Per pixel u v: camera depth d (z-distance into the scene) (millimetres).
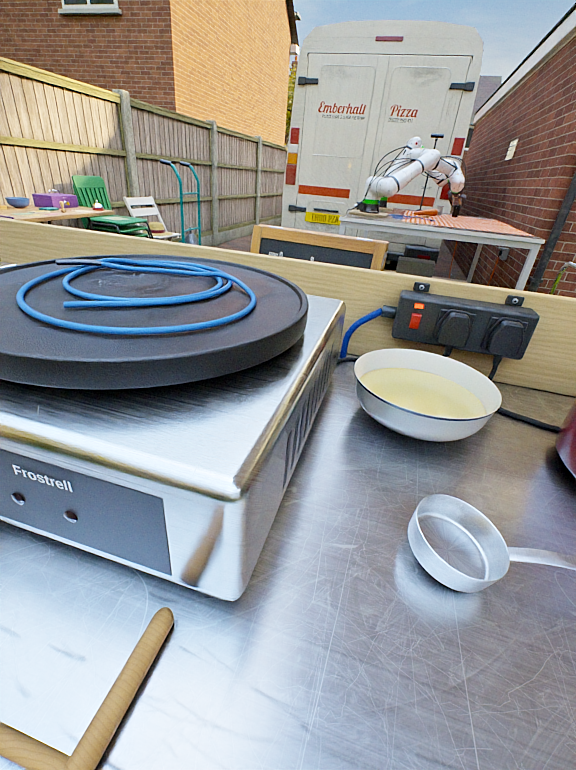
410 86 3906
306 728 212
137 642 235
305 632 256
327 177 4513
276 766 197
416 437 426
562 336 559
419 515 337
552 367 583
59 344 272
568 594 296
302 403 325
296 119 4331
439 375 543
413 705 225
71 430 232
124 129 3759
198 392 282
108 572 282
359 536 329
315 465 405
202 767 195
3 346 263
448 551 315
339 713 219
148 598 268
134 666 219
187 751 199
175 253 678
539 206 3133
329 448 433
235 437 238
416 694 230
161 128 4340
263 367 327
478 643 259
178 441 230
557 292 3176
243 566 237
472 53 3660
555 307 544
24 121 2830
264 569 294
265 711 217
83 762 183
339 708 221
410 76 3870
